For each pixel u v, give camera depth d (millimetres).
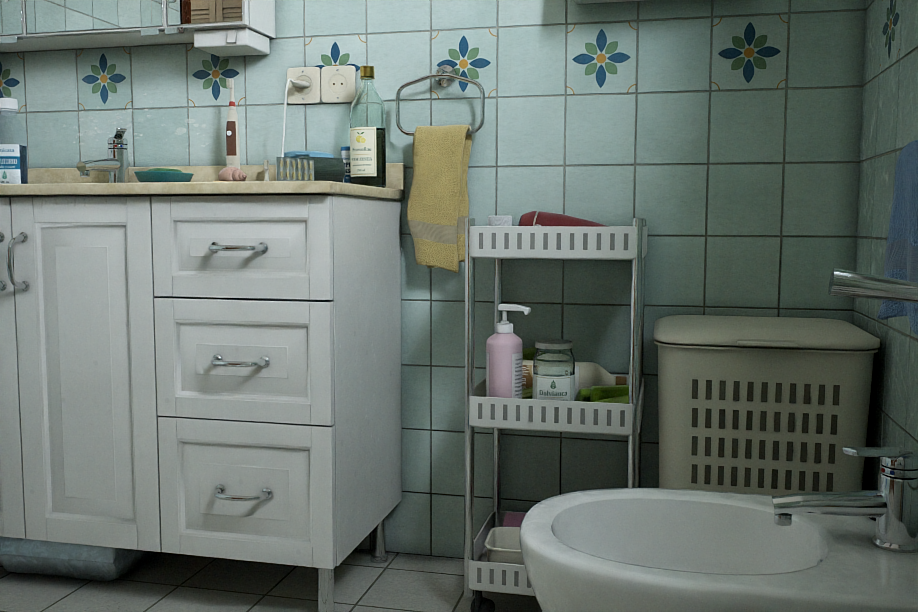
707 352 1571
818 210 1810
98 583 1911
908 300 597
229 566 2008
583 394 1768
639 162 1884
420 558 2060
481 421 1673
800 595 925
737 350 1558
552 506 1210
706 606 946
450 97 1966
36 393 1769
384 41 1989
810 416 1543
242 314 1649
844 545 1064
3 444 1798
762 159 1826
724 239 1858
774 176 1824
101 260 1709
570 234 1602
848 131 1784
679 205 1873
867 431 1655
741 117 1829
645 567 996
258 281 1636
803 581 956
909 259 1072
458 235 1939
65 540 1785
